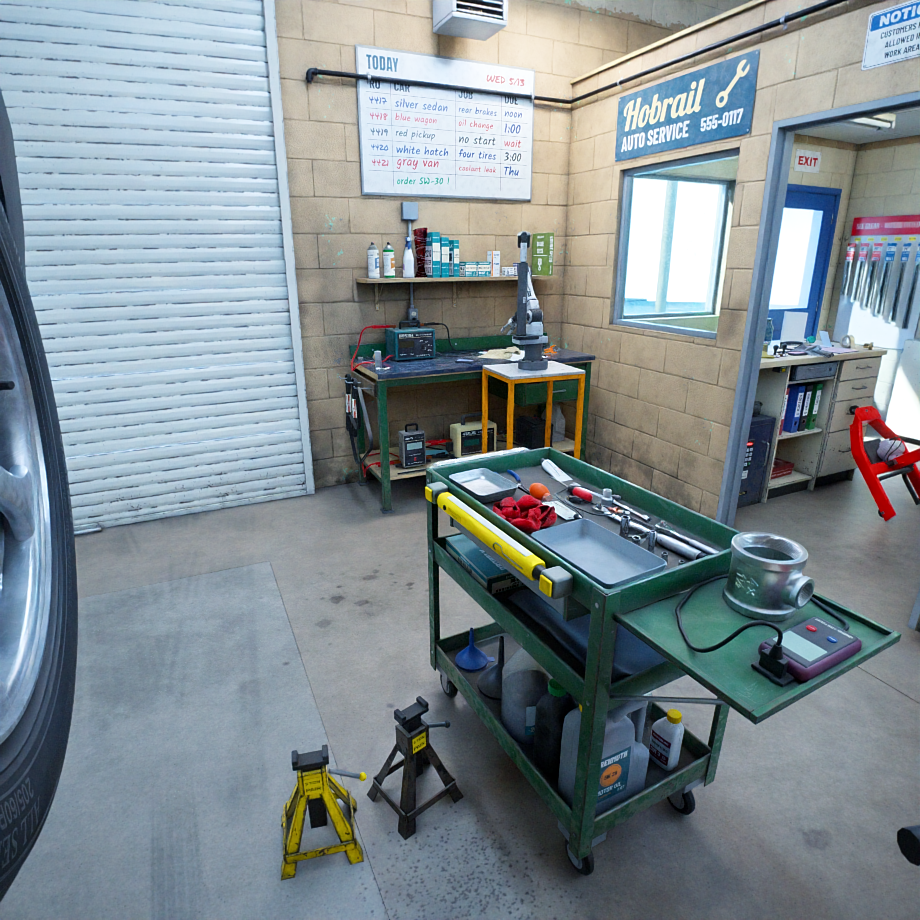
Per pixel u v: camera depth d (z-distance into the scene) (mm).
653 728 1529
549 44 3670
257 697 2036
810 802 1604
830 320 5595
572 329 4223
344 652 2275
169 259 3119
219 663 2210
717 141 2879
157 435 3348
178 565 2934
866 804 1590
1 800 346
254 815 1590
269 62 2998
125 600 2625
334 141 3325
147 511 3436
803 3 2376
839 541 3123
